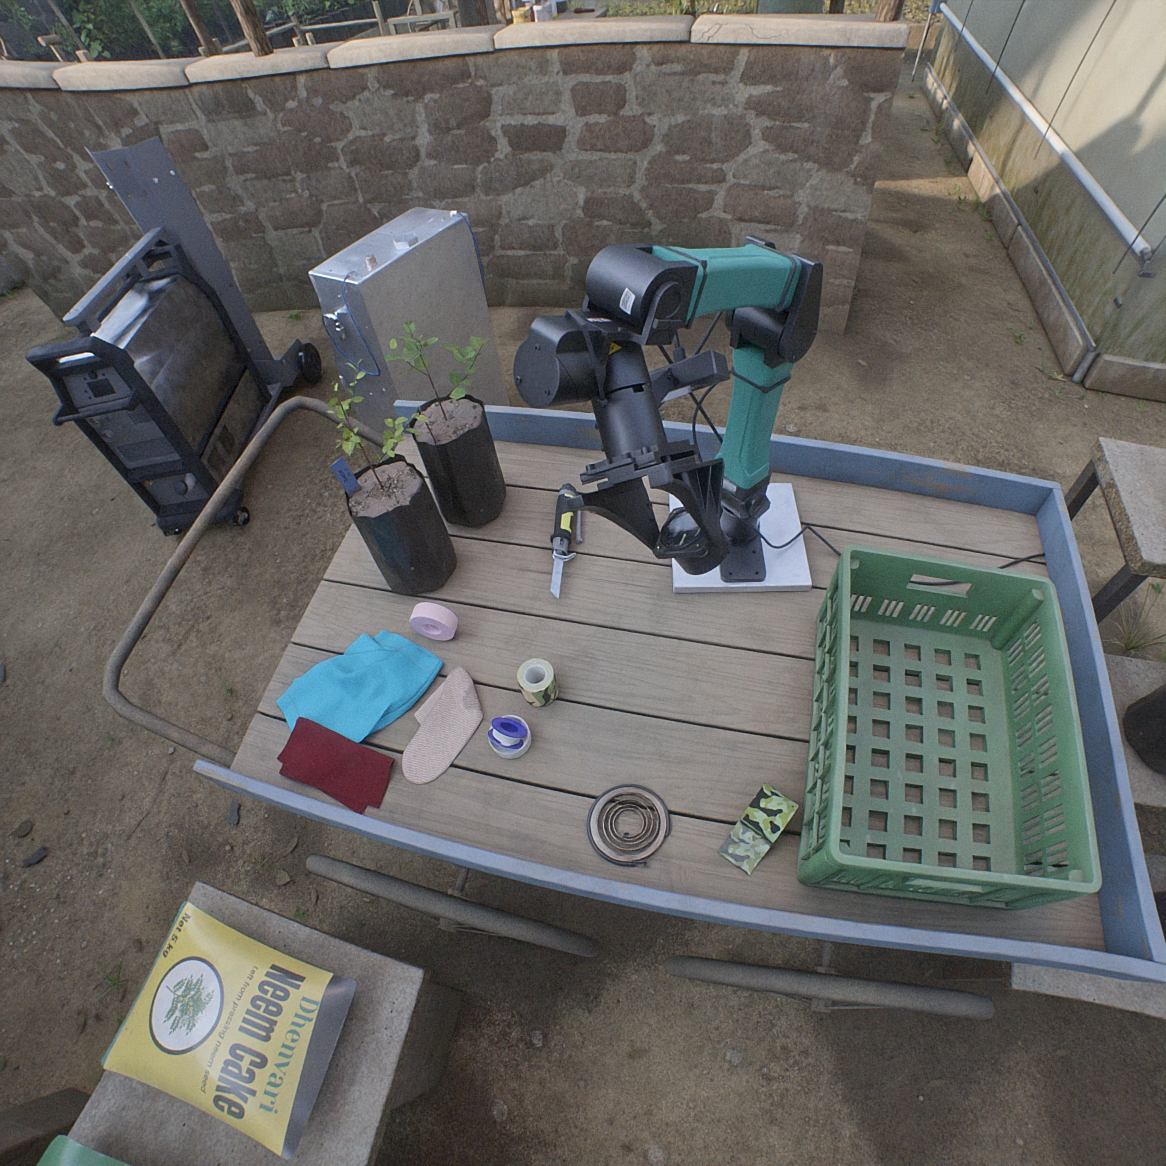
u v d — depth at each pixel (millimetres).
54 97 2262
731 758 800
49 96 2264
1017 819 691
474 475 955
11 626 1994
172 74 2070
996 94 3320
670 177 2138
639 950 1324
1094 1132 1036
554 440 1135
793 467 1054
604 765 807
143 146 1640
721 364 571
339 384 2607
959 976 1141
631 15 6644
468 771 815
